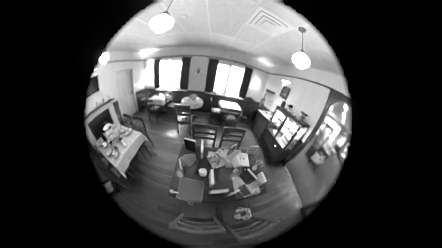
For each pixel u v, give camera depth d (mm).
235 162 846
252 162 964
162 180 966
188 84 2955
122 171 387
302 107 1313
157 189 771
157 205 507
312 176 941
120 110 1509
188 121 2046
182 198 448
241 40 1312
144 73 2364
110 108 908
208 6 316
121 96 1506
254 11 292
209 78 2802
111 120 992
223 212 508
